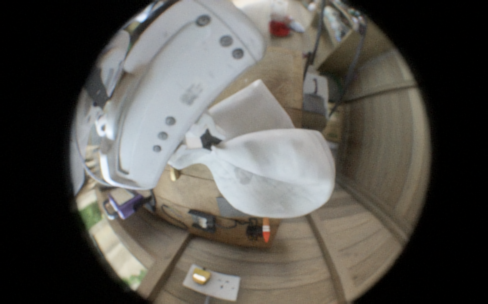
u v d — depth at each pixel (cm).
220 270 20.1
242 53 5.1
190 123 7.5
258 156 13.1
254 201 18.6
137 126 5.0
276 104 16.6
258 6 60.5
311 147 14.1
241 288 14.5
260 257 27.0
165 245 22.5
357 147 71.6
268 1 52.2
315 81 61.2
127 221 21.5
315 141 15.3
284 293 11.6
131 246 11.0
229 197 20.6
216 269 20.2
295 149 13.3
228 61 5.3
